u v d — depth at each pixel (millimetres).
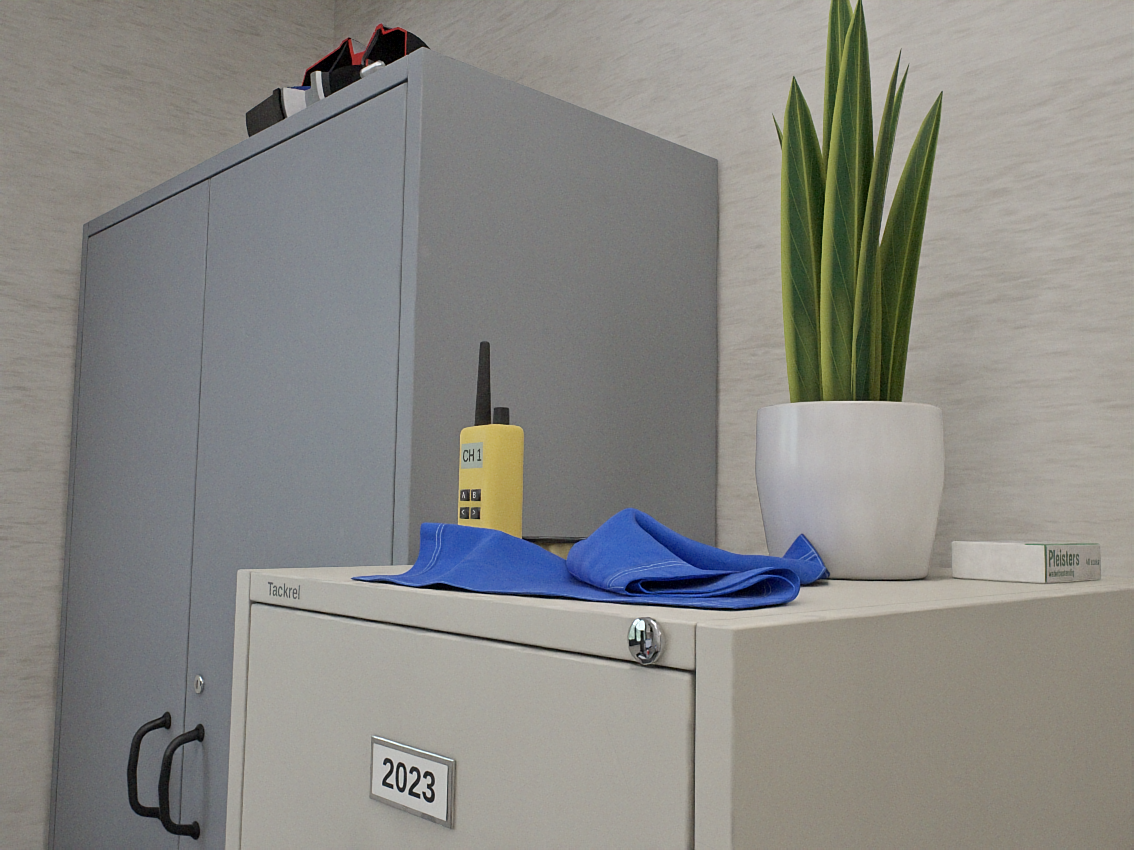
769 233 1240
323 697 697
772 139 1246
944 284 1075
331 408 1061
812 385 858
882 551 796
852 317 835
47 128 1658
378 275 1015
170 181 1402
